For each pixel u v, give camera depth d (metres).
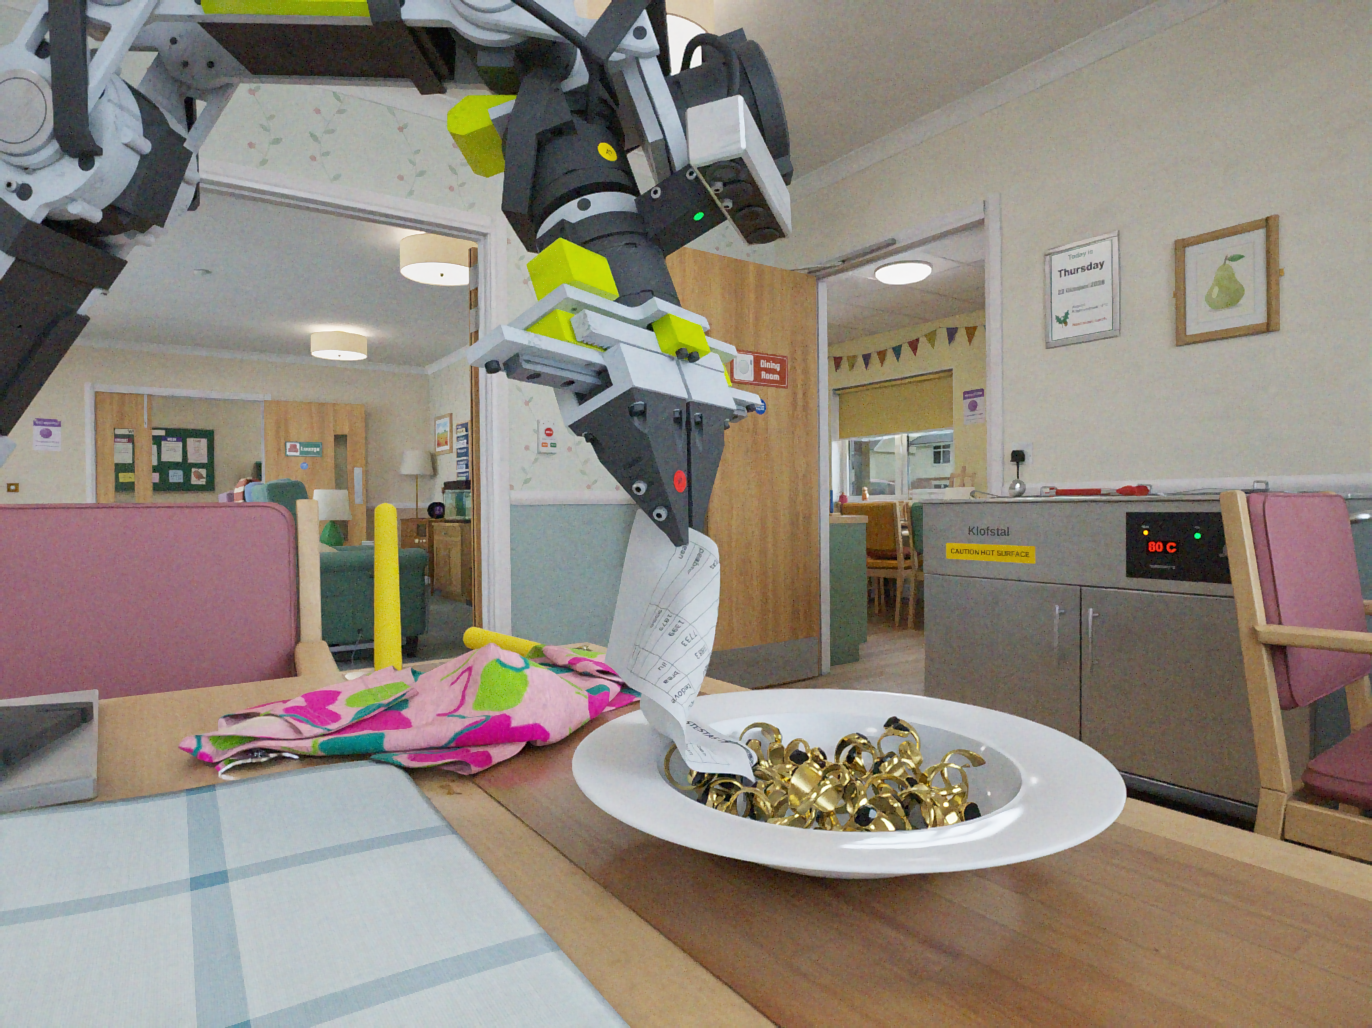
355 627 4.381
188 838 0.329
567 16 0.353
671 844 0.334
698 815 0.280
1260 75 2.367
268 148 2.815
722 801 0.316
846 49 2.824
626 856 0.323
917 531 5.444
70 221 0.393
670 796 0.302
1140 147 2.664
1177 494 2.149
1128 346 2.713
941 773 0.359
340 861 0.309
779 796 0.340
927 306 6.569
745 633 3.696
